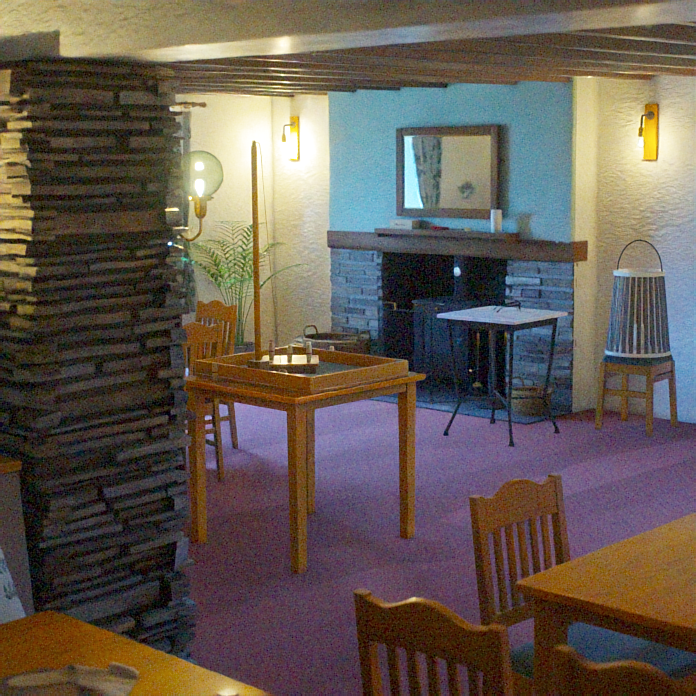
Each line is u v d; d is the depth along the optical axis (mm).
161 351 3796
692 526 3578
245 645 4826
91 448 3657
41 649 2740
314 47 3128
